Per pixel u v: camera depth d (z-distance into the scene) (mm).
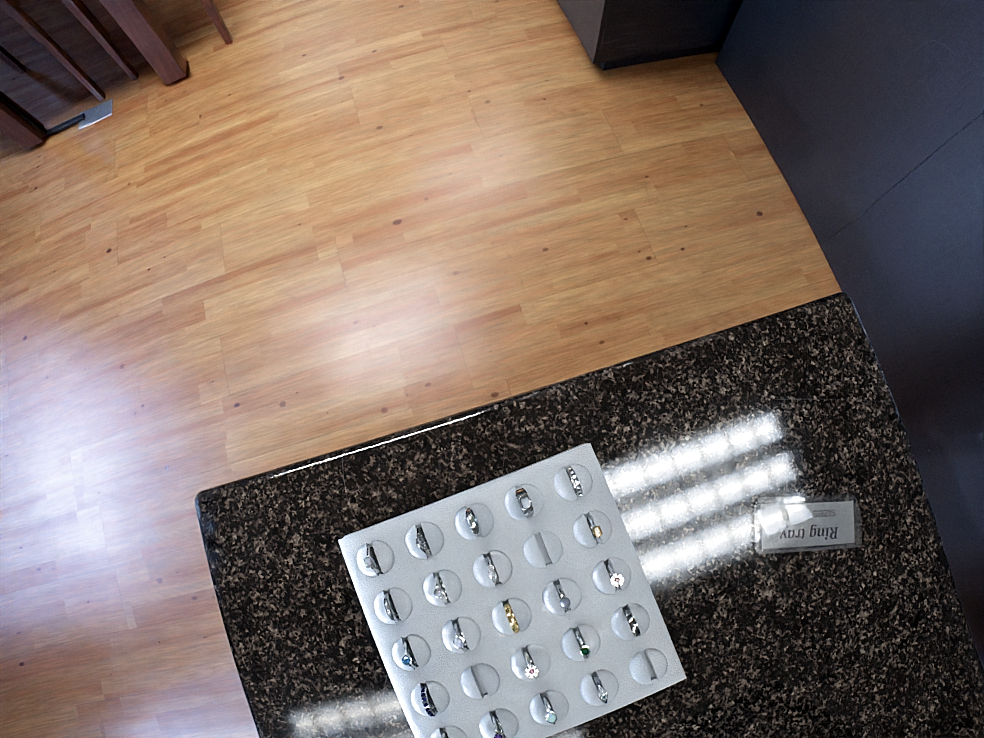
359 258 1410
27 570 1218
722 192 1443
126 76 1618
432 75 1554
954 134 847
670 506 362
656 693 332
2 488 1274
